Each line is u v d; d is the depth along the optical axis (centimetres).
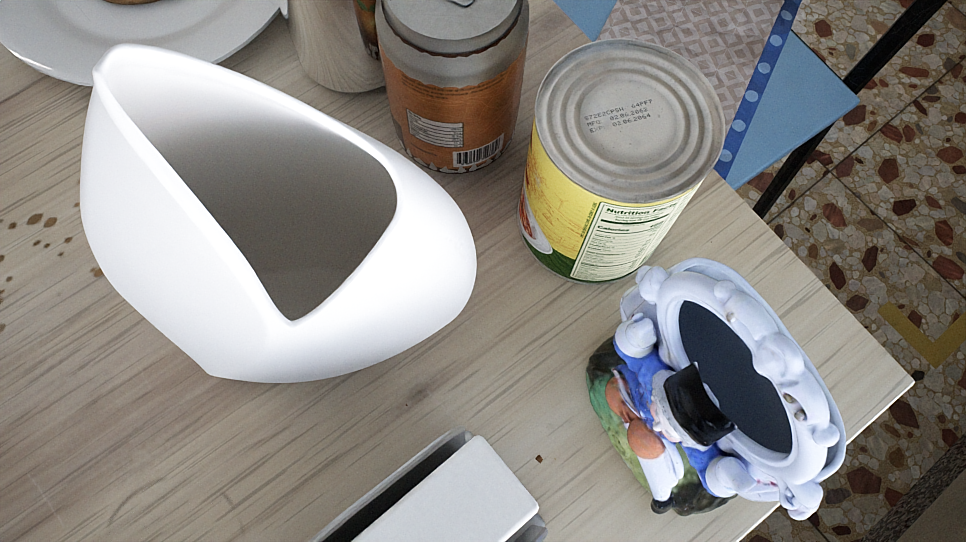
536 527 29.4
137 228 21.0
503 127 35.0
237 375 28.6
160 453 33.6
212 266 20.6
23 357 35.0
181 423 34.1
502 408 34.6
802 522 103.1
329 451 33.8
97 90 17.4
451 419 34.3
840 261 116.7
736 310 21.2
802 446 21.5
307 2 32.7
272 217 33.2
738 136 71.5
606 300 36.5
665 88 29.1
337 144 26.0
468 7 28.8
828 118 72.6
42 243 37.0
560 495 33.3
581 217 29.7
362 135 21.0
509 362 35.3
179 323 25.3
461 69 29.0
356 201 31.5
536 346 35.6
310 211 33.0
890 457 106.4
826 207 119.9
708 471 26.9
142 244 21.6
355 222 33.4
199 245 20.0
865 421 34.6
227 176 29.1
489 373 35.1
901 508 101.4
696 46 75.0
